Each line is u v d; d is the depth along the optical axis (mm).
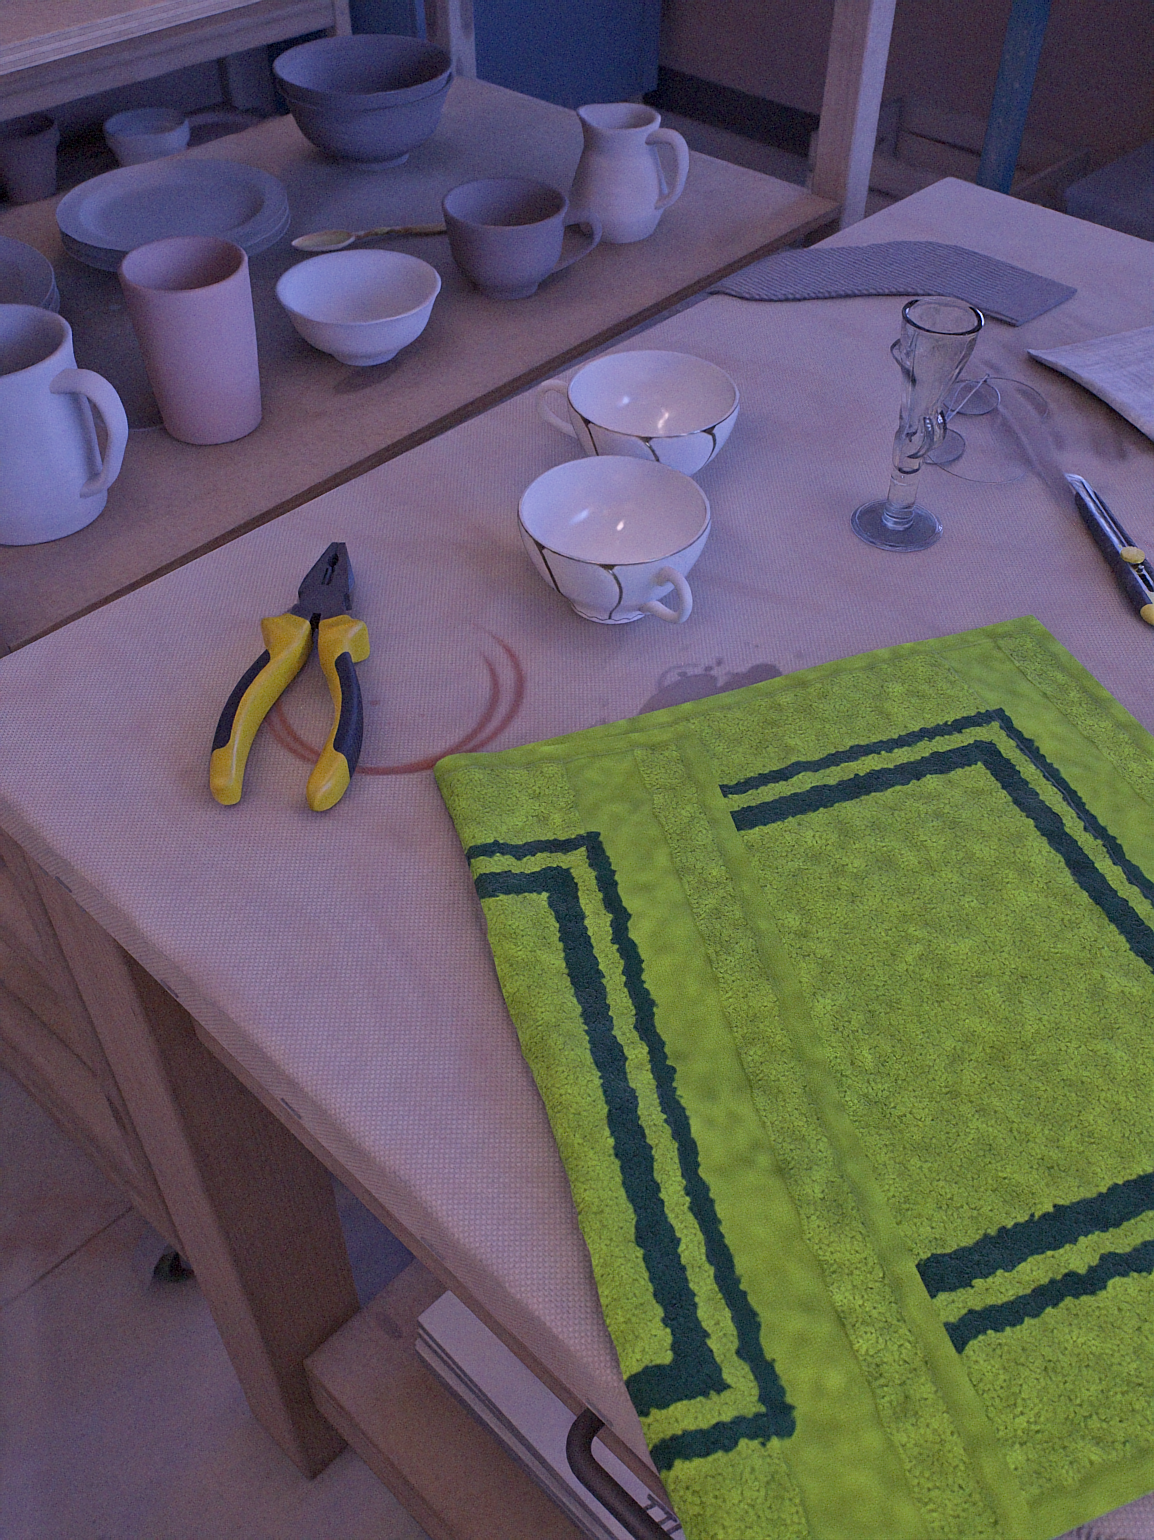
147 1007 736
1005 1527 406
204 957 564
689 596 659
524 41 3067
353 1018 543
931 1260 468
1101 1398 436
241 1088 839
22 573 849
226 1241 916
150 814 621
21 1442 1251
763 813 614
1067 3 2786
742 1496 412
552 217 1059
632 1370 439
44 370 804
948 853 597
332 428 970
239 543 769
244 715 637
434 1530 1046
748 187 1270
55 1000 1354
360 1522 1205
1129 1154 497
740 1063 520
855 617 723
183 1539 1195
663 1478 422
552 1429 988
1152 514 791
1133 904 580
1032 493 806
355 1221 1404
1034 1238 474
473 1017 544
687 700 676
